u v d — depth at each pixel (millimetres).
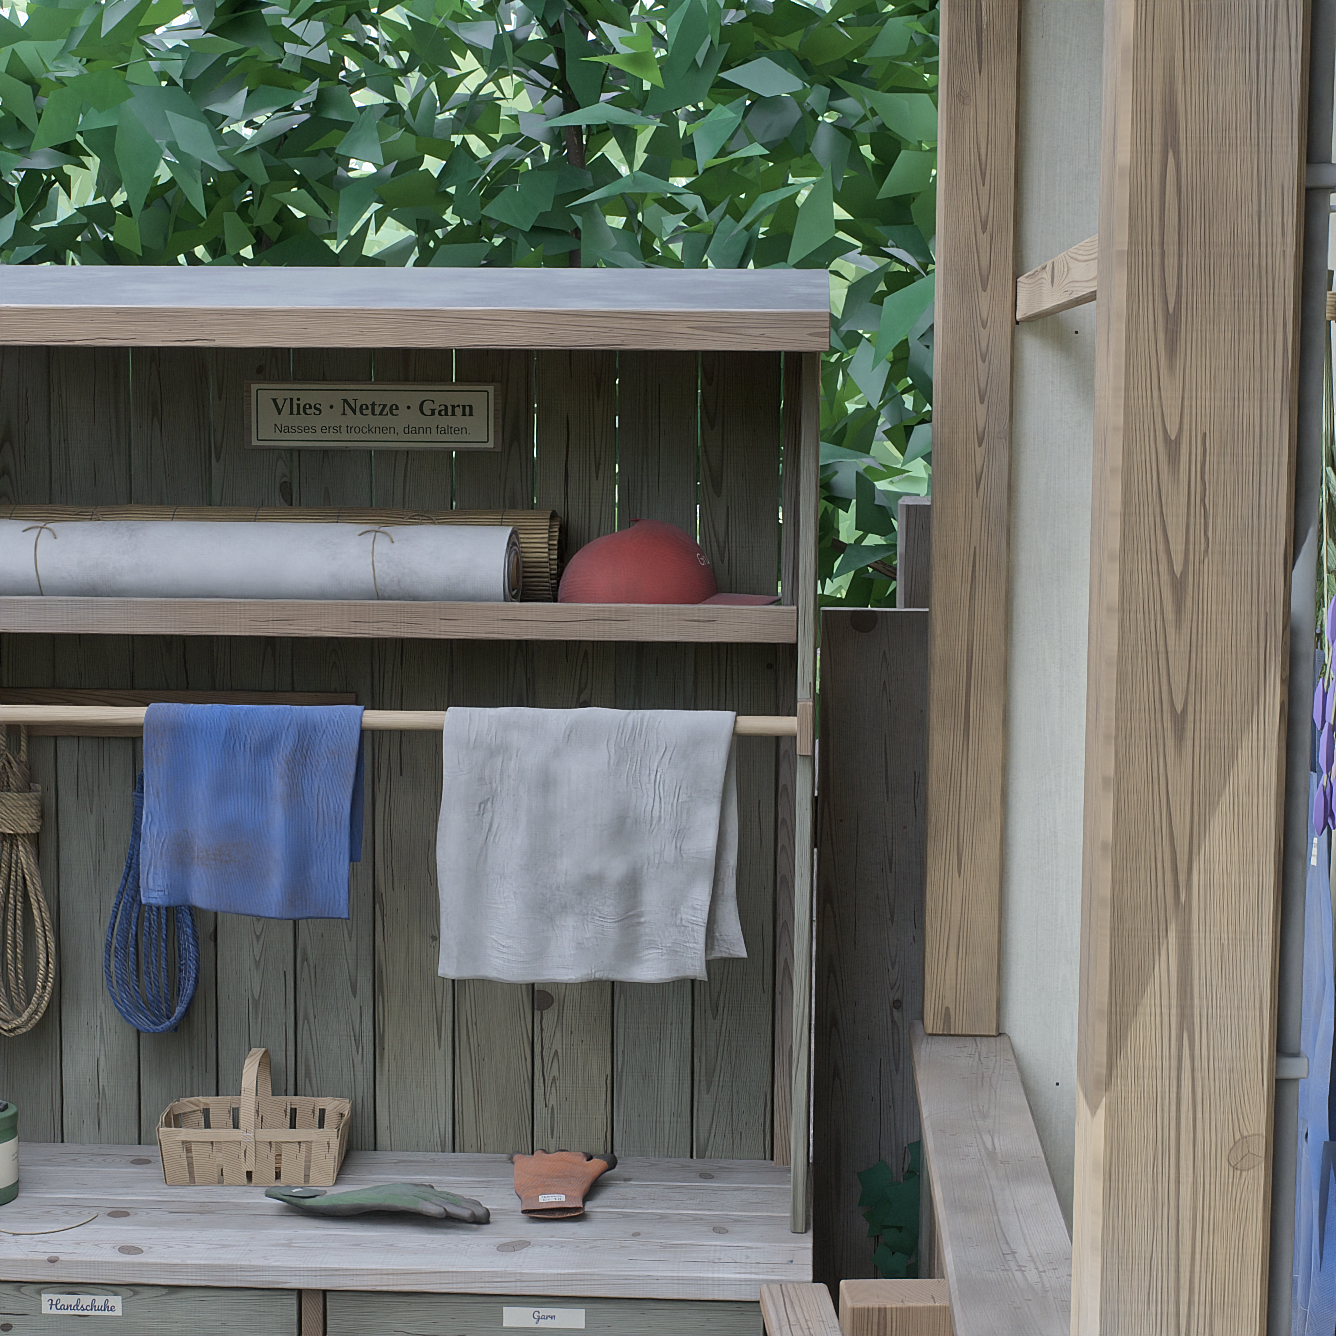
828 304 2745
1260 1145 1283
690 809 2856
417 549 2910
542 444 3147
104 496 3185
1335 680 1450
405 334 2713
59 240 4164
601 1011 3217
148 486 3180
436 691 3187
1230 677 1260
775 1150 3194
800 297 2816
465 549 2907
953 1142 2646
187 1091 3259
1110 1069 1283
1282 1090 1318
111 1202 3032
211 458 3184
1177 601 1257
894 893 3289
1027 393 3024
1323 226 1272
